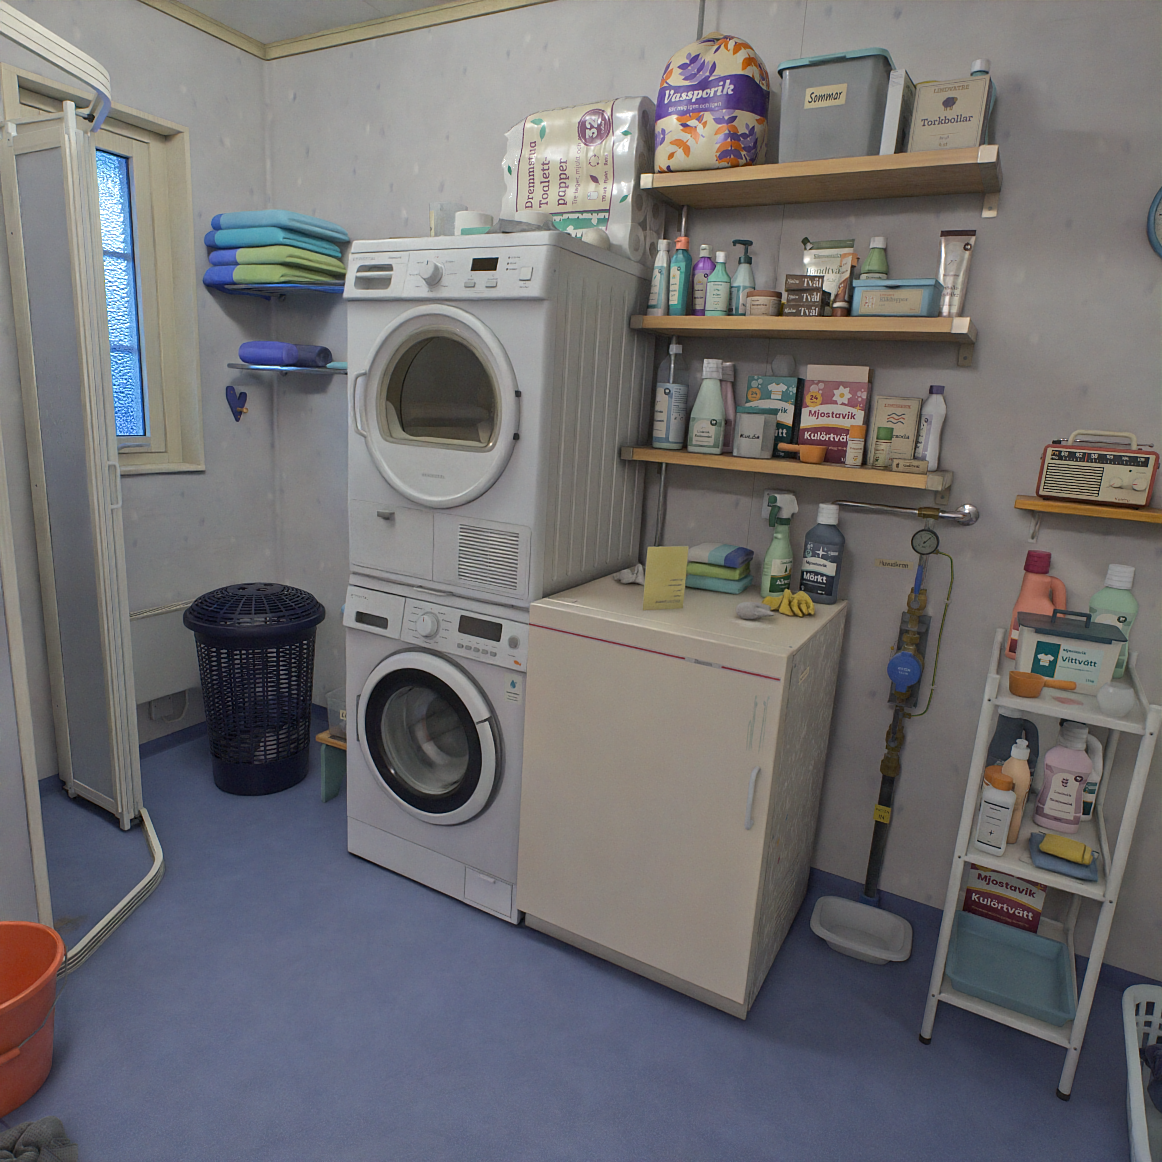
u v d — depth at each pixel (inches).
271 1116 58.89
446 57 96.80
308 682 105.25
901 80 65.63
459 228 79.95
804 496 84.64
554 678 71.79
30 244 83.59
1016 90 69.63
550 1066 64.80
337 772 104.30
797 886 82.00
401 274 74.11
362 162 105.69
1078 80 67.42
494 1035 67.57
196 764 111.16
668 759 67.42
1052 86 68.35
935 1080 65.76
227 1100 59.97
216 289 110.01
